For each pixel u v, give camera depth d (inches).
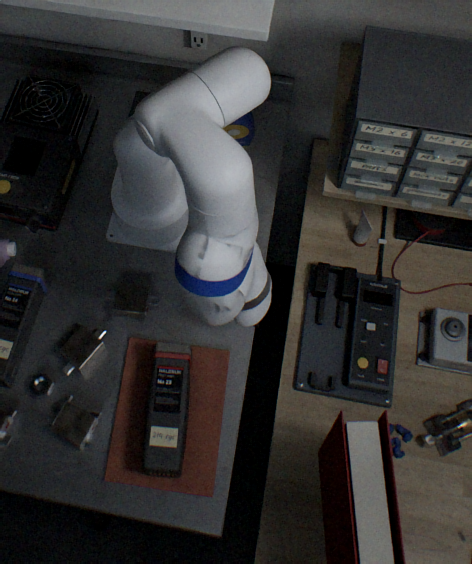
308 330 57.33
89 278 54.52
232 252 40.97
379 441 43.55
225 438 49.39
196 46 57.40
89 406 50.50
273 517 52.17
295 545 51.37
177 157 38.58
